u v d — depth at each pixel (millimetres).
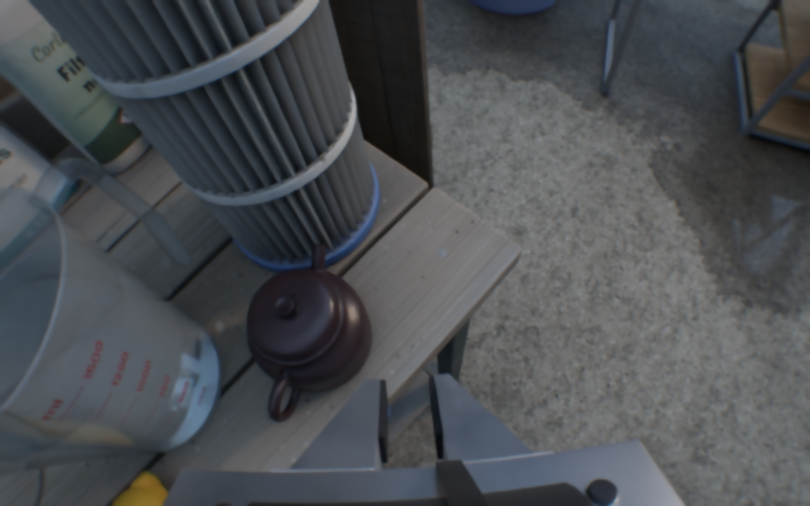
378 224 347
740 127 1336
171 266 348
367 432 128
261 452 279
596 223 1222
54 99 303
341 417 136
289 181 237
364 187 317
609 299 1122
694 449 930
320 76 210
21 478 278
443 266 327
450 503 56
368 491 81
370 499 79
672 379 1012
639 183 1268
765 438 917
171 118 178
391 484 83
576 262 1177
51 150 424
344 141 251
